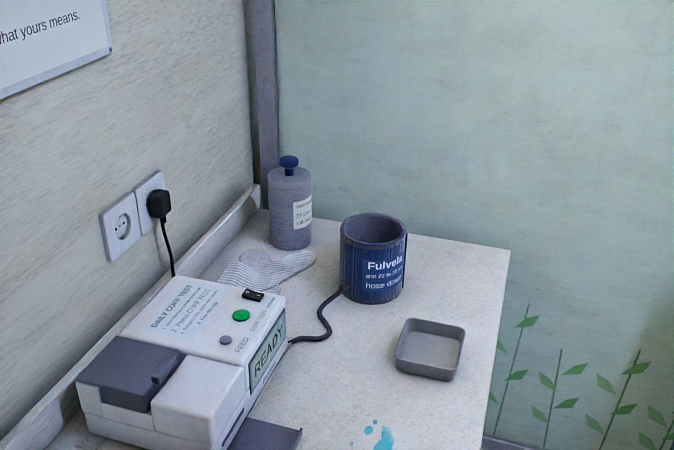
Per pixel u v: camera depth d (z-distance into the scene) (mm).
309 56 1313
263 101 1375
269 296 998
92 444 871
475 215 1369
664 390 1432
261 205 1567
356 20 1250
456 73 1240
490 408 1605
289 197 1253
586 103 1195
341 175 1421
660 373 1415
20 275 821
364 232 1207
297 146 1420
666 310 1341
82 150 897
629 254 1307
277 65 1343
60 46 811
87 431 890
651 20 1099
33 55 770
